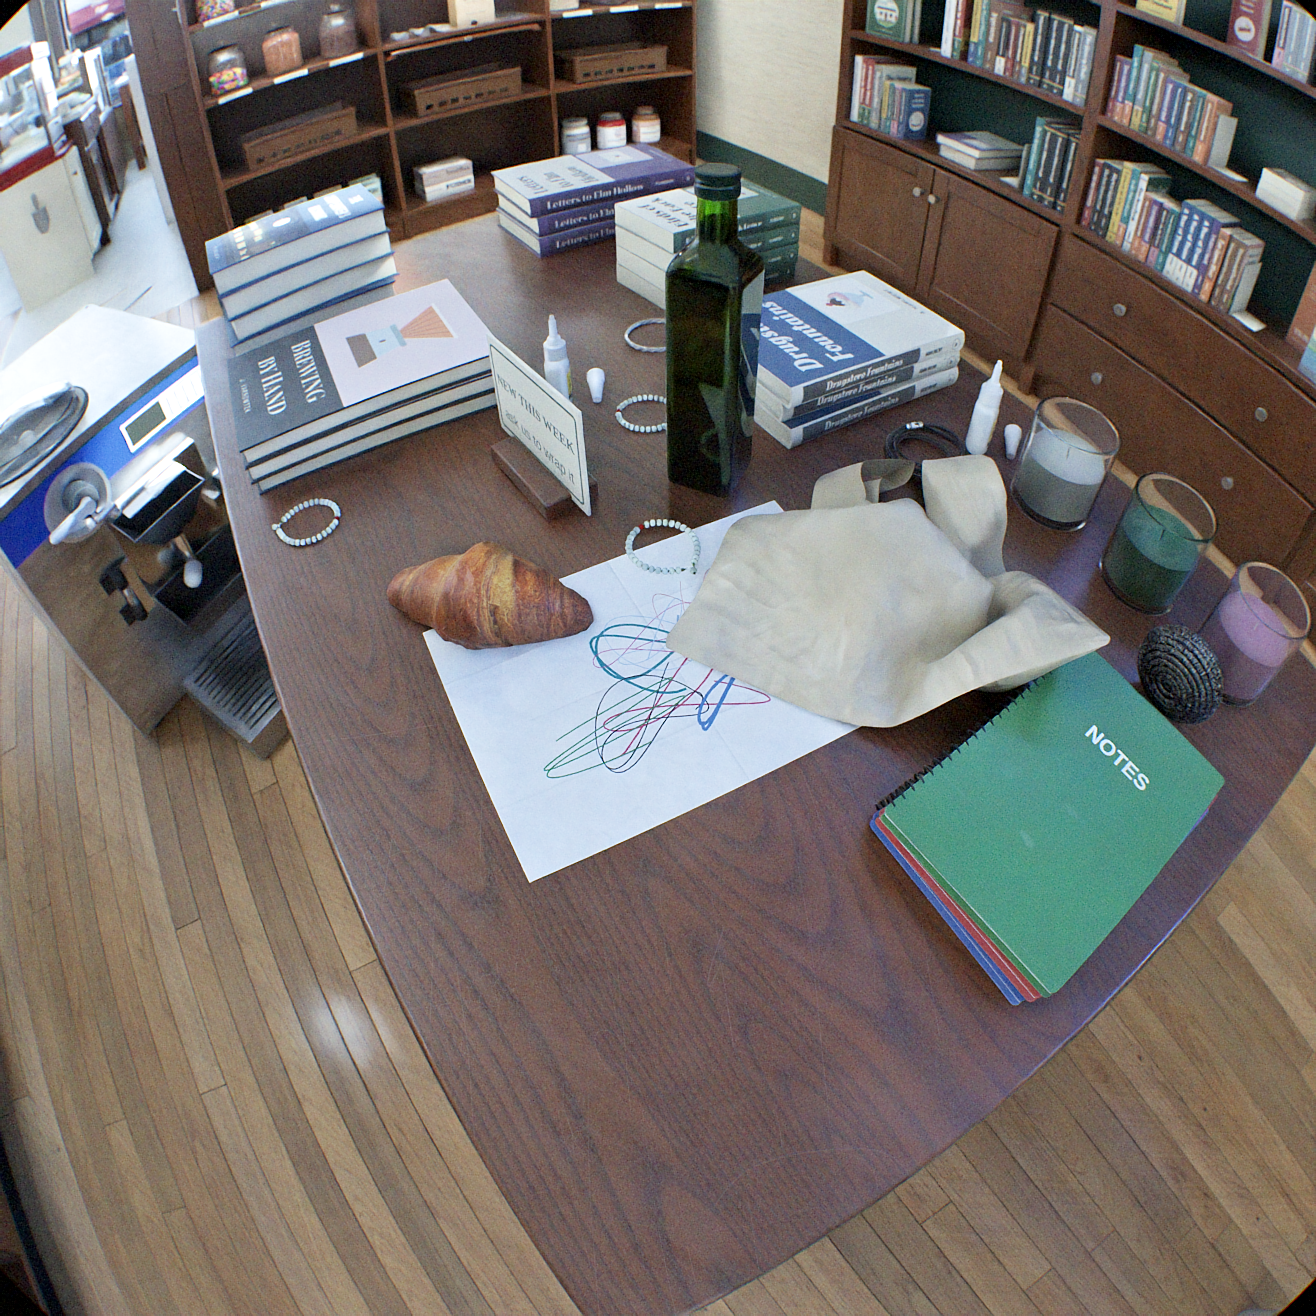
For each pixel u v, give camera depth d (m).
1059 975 0.374
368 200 0.805
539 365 0.784
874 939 0.432
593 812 0.485
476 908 0.447
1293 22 0.765
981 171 1.797
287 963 1.127
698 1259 0.322
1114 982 0.402
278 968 1.121
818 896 0.450
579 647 0.562
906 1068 0.384
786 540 0.552
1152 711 0.476
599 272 0.917
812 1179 0.348
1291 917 1.099
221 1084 0.988
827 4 2.104
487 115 2.766
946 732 0.516
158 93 1.925
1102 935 0.386
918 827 0.434
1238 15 0.933
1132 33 1.178
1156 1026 1.021
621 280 0.891
